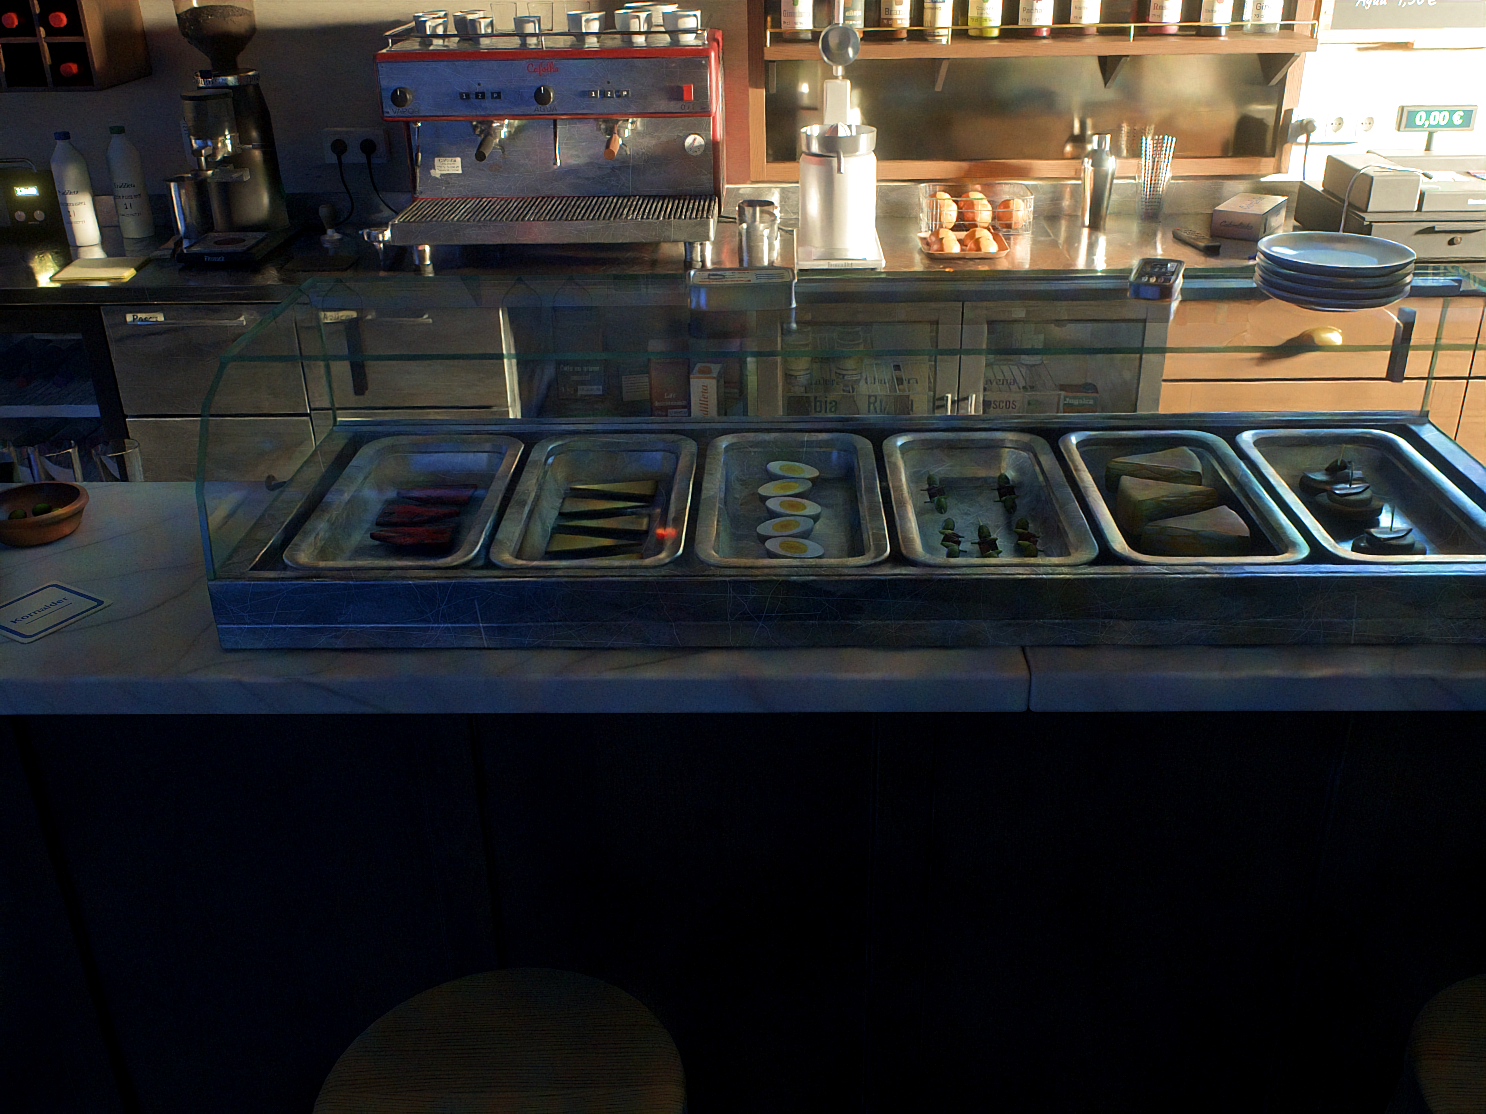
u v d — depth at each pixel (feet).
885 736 4.888
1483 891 5.182
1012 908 5.263
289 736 4.987
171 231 11.711
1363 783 4.934
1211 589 3.874
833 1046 5.591
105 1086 5.718
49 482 4.915
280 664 3.972
